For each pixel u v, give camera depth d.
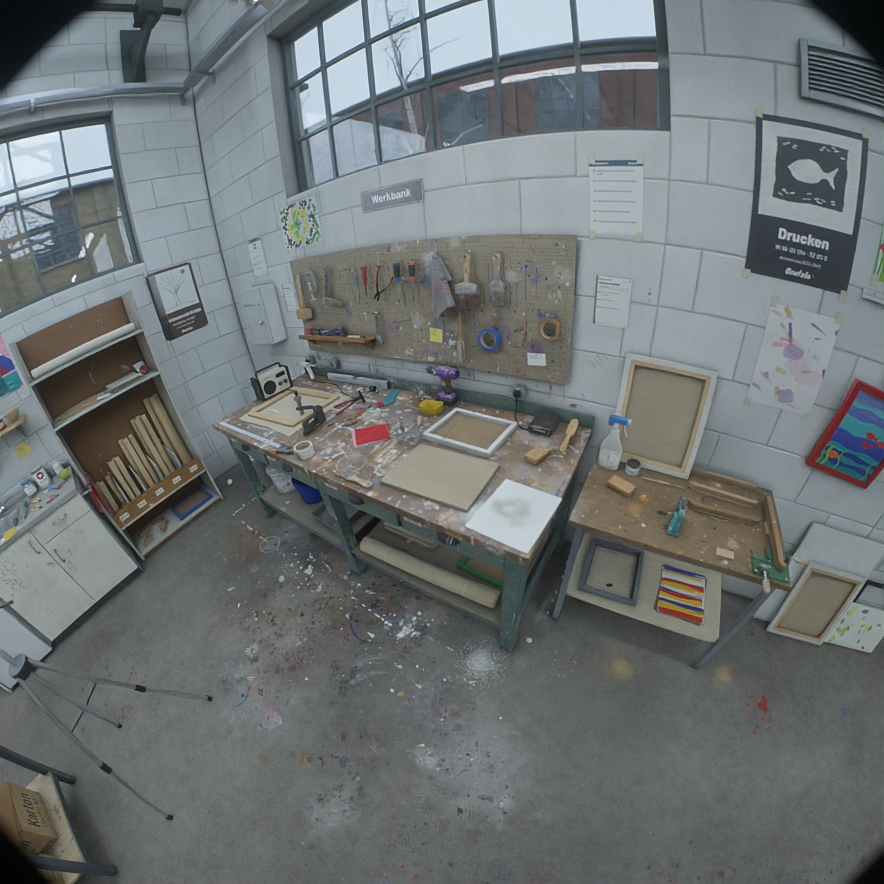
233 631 1.745
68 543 1.523
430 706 1.419
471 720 1.353
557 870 0.783
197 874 0.674
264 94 1.376
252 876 0.728
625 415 1.472
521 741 1.252
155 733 1.175
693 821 0.816
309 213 1.785
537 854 0.848
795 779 0.787
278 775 1.120
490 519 1.202
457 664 1.591
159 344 2.249
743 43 0.461
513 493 1.302
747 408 1.189
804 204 0.682
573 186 1.100
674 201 0.944
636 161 0.926
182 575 2.083
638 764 1.078
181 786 0.988
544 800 1.028
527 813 0.992
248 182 1.858
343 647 1.688
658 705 1.276
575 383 1.590
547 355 1.553
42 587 1.358
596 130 0.991
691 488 1.344
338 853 0.865
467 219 1.395
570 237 1.202
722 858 0.649
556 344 1.499
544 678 1.487
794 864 0.498
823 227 0.681
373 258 1.727
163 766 1.046
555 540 1.932
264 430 1.899
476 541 1.148
